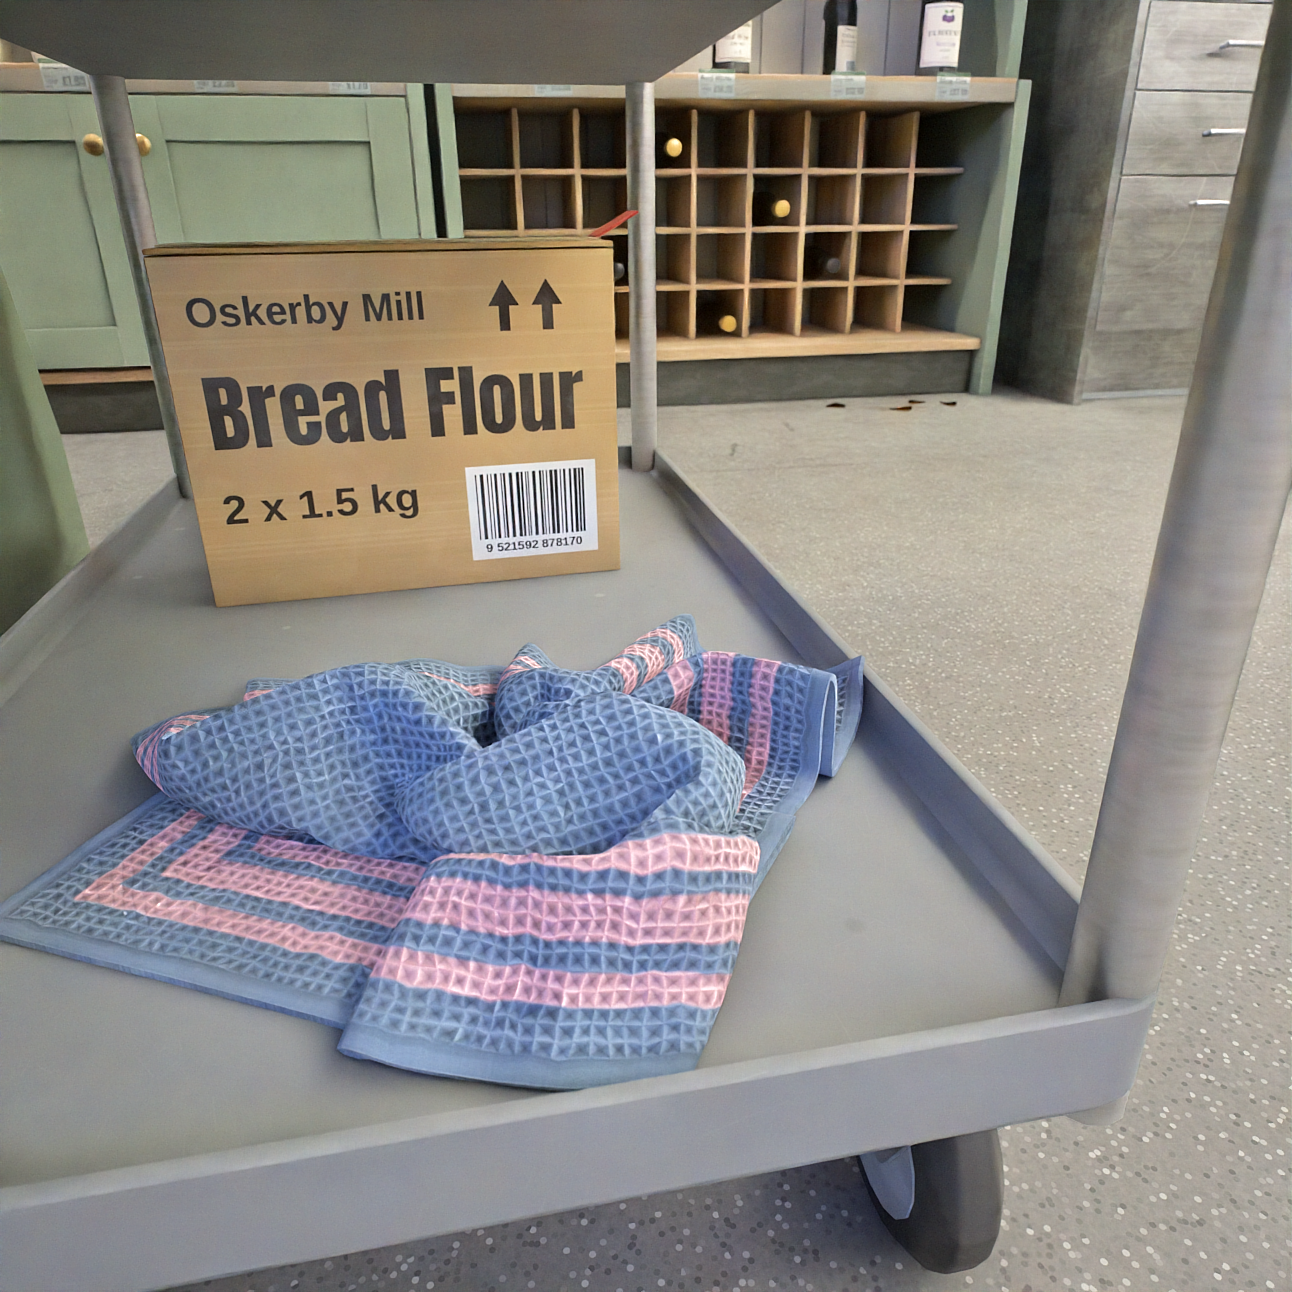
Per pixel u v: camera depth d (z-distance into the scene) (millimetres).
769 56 2205
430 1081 277
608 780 336
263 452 588
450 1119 240
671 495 853
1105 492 1415
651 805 334
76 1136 262
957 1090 269
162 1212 230
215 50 628
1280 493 216
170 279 540
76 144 1660
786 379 2122
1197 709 236
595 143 2206
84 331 1775
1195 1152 422
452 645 560
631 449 947
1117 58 1830
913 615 990
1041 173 2091
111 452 1730
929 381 2189
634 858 285
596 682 422
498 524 643
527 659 493
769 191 2305
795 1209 400
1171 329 2100
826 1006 302
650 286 869
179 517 809
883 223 2277
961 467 1563
